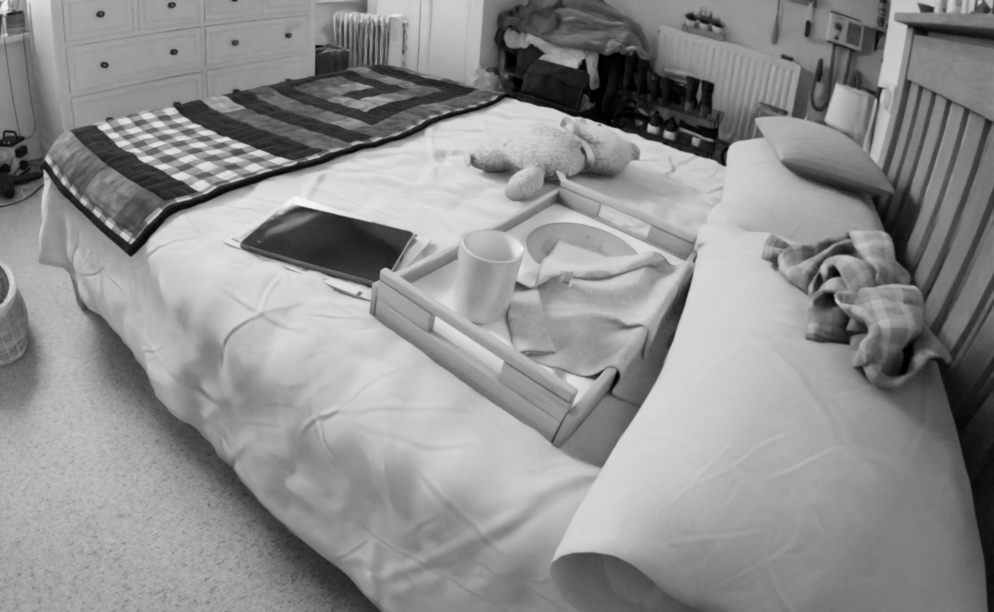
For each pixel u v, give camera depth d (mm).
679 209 944
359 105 1588
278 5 2837
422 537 477
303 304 709
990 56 258
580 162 1049
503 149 1126
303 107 1565
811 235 599
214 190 1033
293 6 2903
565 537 314
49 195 1314
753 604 174
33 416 1127
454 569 441
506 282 591
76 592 706
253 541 860
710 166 1145
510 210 969
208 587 755
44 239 1320
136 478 993
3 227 2017
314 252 819
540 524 381
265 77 2931
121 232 956
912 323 225
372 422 538
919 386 207
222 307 744
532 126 1135
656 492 281
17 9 2556
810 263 385
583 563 329
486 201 1010
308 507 629
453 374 575
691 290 585
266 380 661
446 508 445
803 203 641
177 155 1209
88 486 956
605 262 713
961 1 345
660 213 926
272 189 1062
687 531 240
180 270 830
